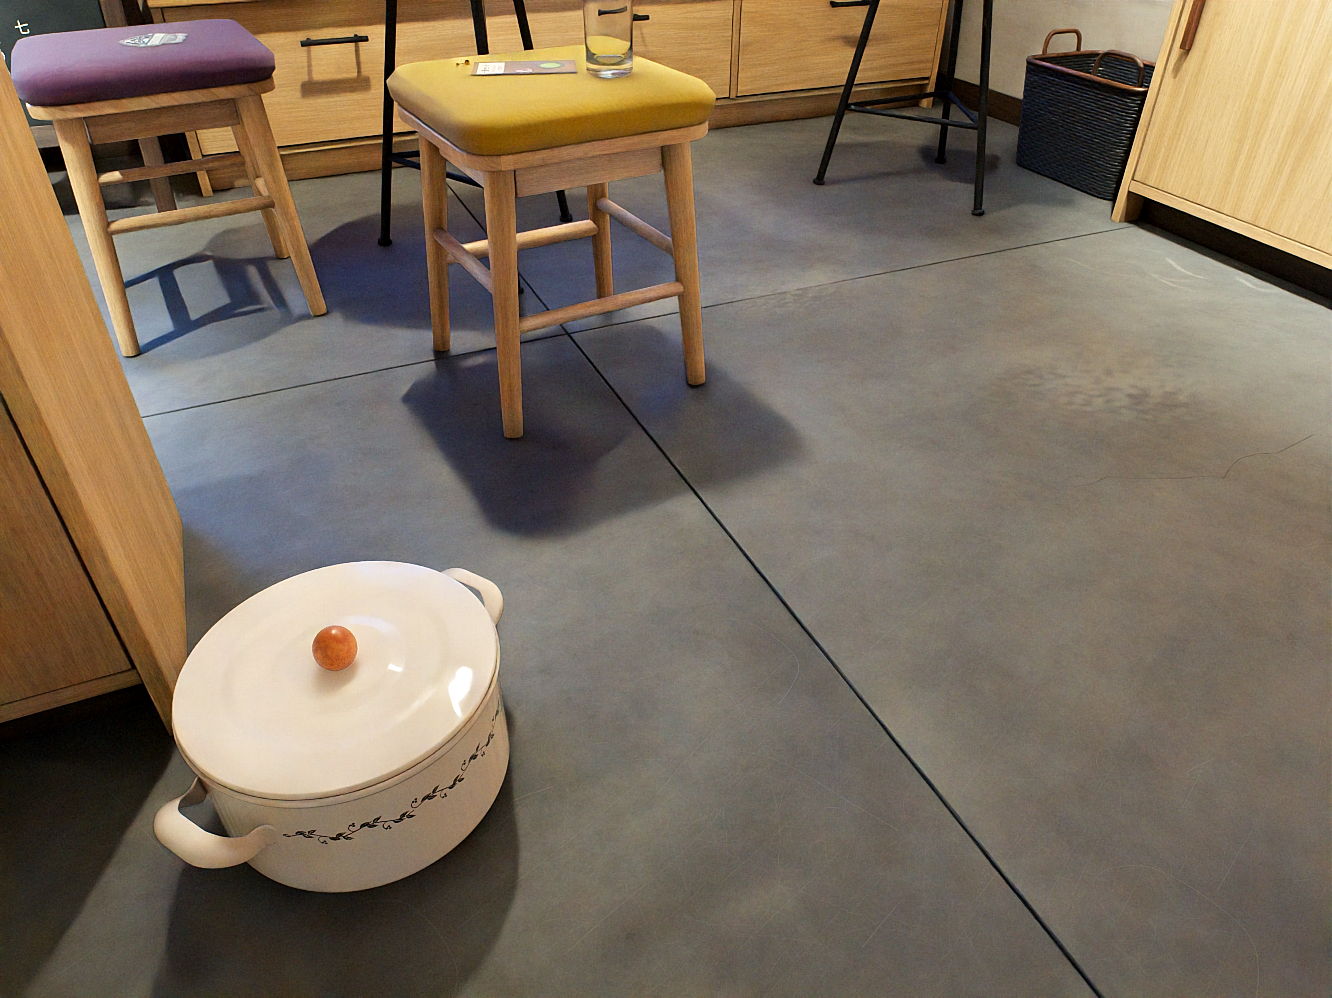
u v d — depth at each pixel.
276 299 1.576
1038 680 0.881
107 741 0.815
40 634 0.713
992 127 2.512
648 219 1.902
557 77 1.105
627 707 0.852
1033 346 1.448
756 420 1.263
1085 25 2.248
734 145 2.347
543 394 1.317
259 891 0.702
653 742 0.820
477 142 0.989
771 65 2.400
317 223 1.877
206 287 1.617
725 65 2.348
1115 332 1.491
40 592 0.695
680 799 0.772
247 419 1.259
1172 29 1.689
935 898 0.701
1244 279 1.675
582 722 0.838
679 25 2.242
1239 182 1.651
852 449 1.206
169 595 0.890
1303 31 1.487
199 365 1.384
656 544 1.045
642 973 0.654
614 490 1.129
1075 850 0.734
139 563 0.799
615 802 0.769
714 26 2.280
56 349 0.705
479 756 0.709
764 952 0.667
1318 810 0.763
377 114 2.068
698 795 0.775
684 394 1.319
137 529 0.826
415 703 0.681
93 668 0.750
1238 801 0.771
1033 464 1.180
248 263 1.706
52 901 0.692
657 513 1.092
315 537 1.052
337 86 2.002
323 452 1.194
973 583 0.994
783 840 0.741
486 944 0.670
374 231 1.841
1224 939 0.674
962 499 1.118
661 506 1.103
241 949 0.665
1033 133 2.148
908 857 0.729
